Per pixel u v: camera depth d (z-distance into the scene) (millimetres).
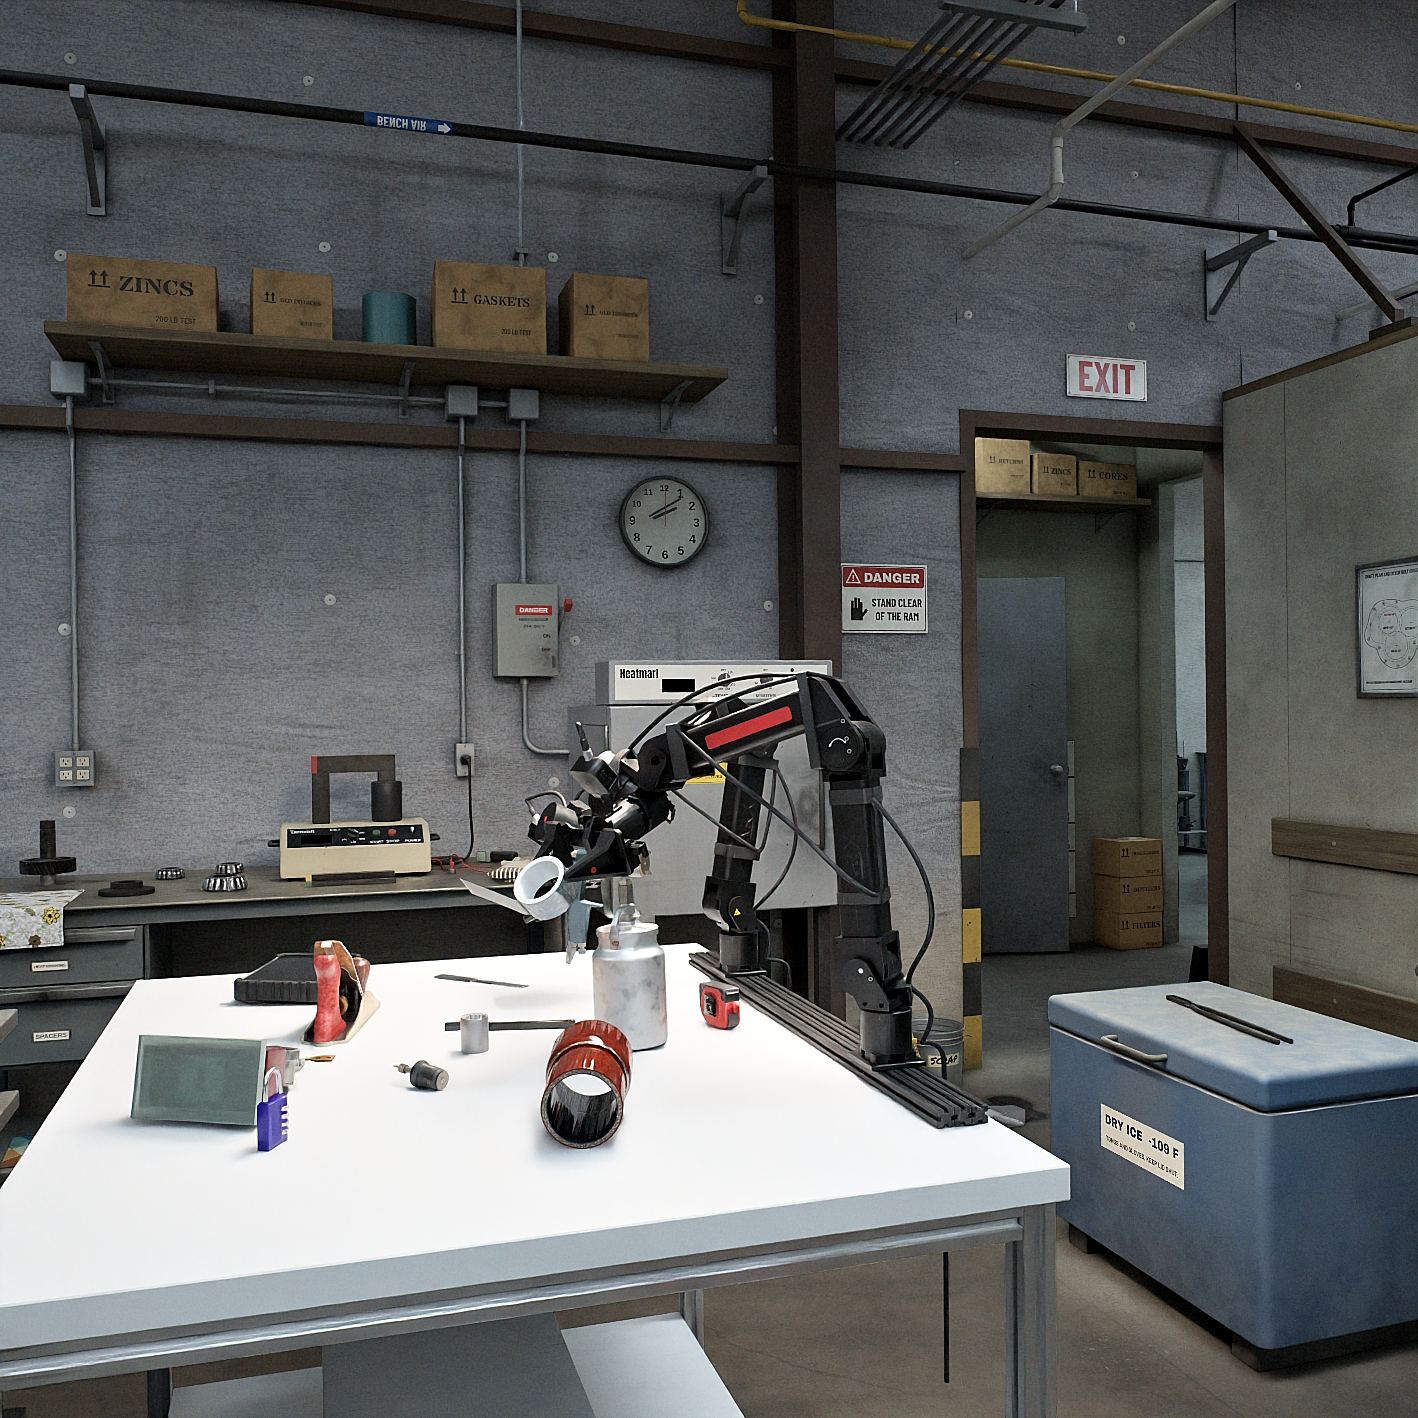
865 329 4652
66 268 3569
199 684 3967
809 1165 1226
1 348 3805
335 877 3563
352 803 4113
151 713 3925
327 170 4081
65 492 3860
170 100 3653
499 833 4251
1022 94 4779
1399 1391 2485
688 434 4442
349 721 4107
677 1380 2135
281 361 3853
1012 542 7166
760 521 4524
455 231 4203
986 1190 1191
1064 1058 3168
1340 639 4539
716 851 2030
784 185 4536
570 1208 1126
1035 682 6938
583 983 2059
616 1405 2060
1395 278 5379
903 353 4697
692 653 4445
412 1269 1036
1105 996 3212
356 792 4116
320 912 3392
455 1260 1047
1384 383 4335
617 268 4368
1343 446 4512
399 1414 1614
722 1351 2687
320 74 4092
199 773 3974
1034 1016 5563
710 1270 1127
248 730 4016
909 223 4703
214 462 3986
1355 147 5249
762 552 4527
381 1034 1745
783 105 4535
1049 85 4876
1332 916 4589
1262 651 4913
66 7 3854
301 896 3340
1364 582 4421
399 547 4150
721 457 4422
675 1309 2880
